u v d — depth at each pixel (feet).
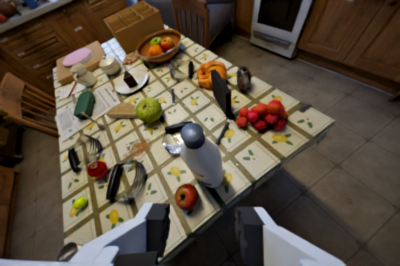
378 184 3.040
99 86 2.700
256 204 3.276
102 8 5.595
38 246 3.876
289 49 5.032
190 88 2.131
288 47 5.023
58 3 4.909
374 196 2.959
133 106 2.065
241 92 1.883
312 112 1.526
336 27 3.869
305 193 3.201
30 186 4.934
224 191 1.312
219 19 5.321
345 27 3.741
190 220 1.255
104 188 1.591
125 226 0.222
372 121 3.679
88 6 5.377
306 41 4.572
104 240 0.194
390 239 2.624
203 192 1.345
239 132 1.582
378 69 3.680
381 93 3.996
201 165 0.886
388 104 3.810
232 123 1.668
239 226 0.269
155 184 1.485
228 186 1.326
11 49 5.114
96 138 2.011
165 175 1.511
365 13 3.352
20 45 5.157
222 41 6.974
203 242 3.138
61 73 3.016
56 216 4.187
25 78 5.753
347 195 3.049
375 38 3.453
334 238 2.774
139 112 1.767
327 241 2.773
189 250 3.123
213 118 1.756
